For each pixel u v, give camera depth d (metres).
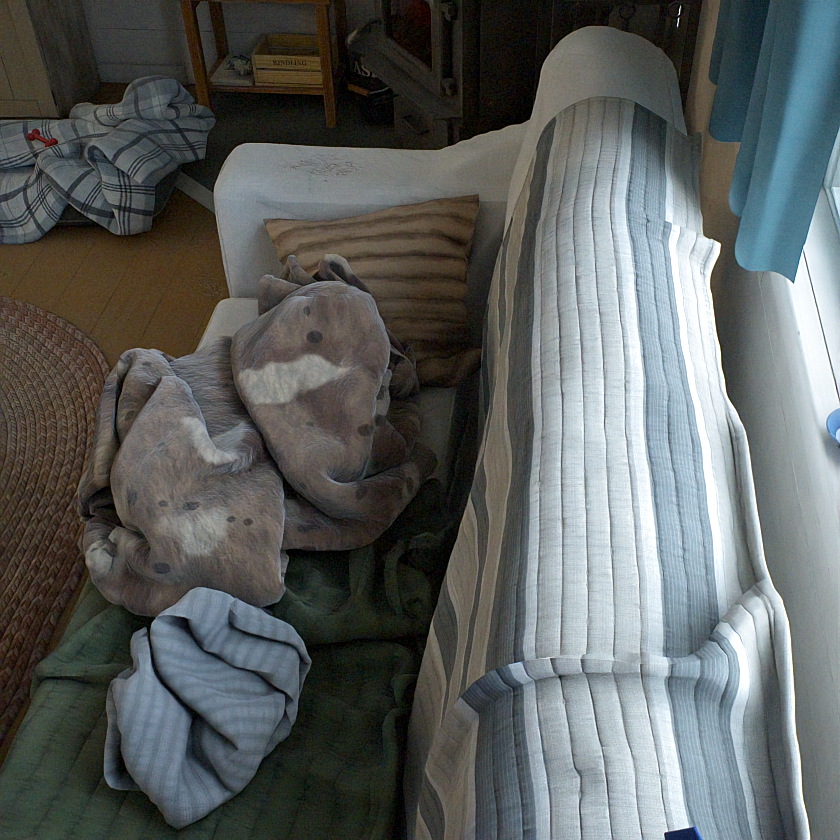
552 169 1.398
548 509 0.957
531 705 0.825
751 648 0.828
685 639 0.860
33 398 2.514
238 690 1.296
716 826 0.759
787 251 1.314
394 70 3.071
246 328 1.686
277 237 1.924
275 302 1.748
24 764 1.337
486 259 2.001
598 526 0.932
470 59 2.751
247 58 3.405
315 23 3.540
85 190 2.944
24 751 1.351
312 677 1.437
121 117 3.098
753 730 0.822
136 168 2.918
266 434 1.486
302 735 1.354
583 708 0.807
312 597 1.467
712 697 0.821
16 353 2.642
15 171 3.082
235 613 1.336
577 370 1.057
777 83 1.195
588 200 1.258
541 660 0.824
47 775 1.322
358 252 1.850
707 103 2.580
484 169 1.942
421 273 1.849
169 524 1.390
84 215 3.014
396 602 1.428
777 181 1.257
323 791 1.287
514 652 0.870
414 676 1.361
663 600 0.882
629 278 1.148
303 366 1.533
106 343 2.676
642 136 1.432
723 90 1.549
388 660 1.402
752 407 1.790
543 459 1.005
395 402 1.673
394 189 1.949
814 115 1.191
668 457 1.000
